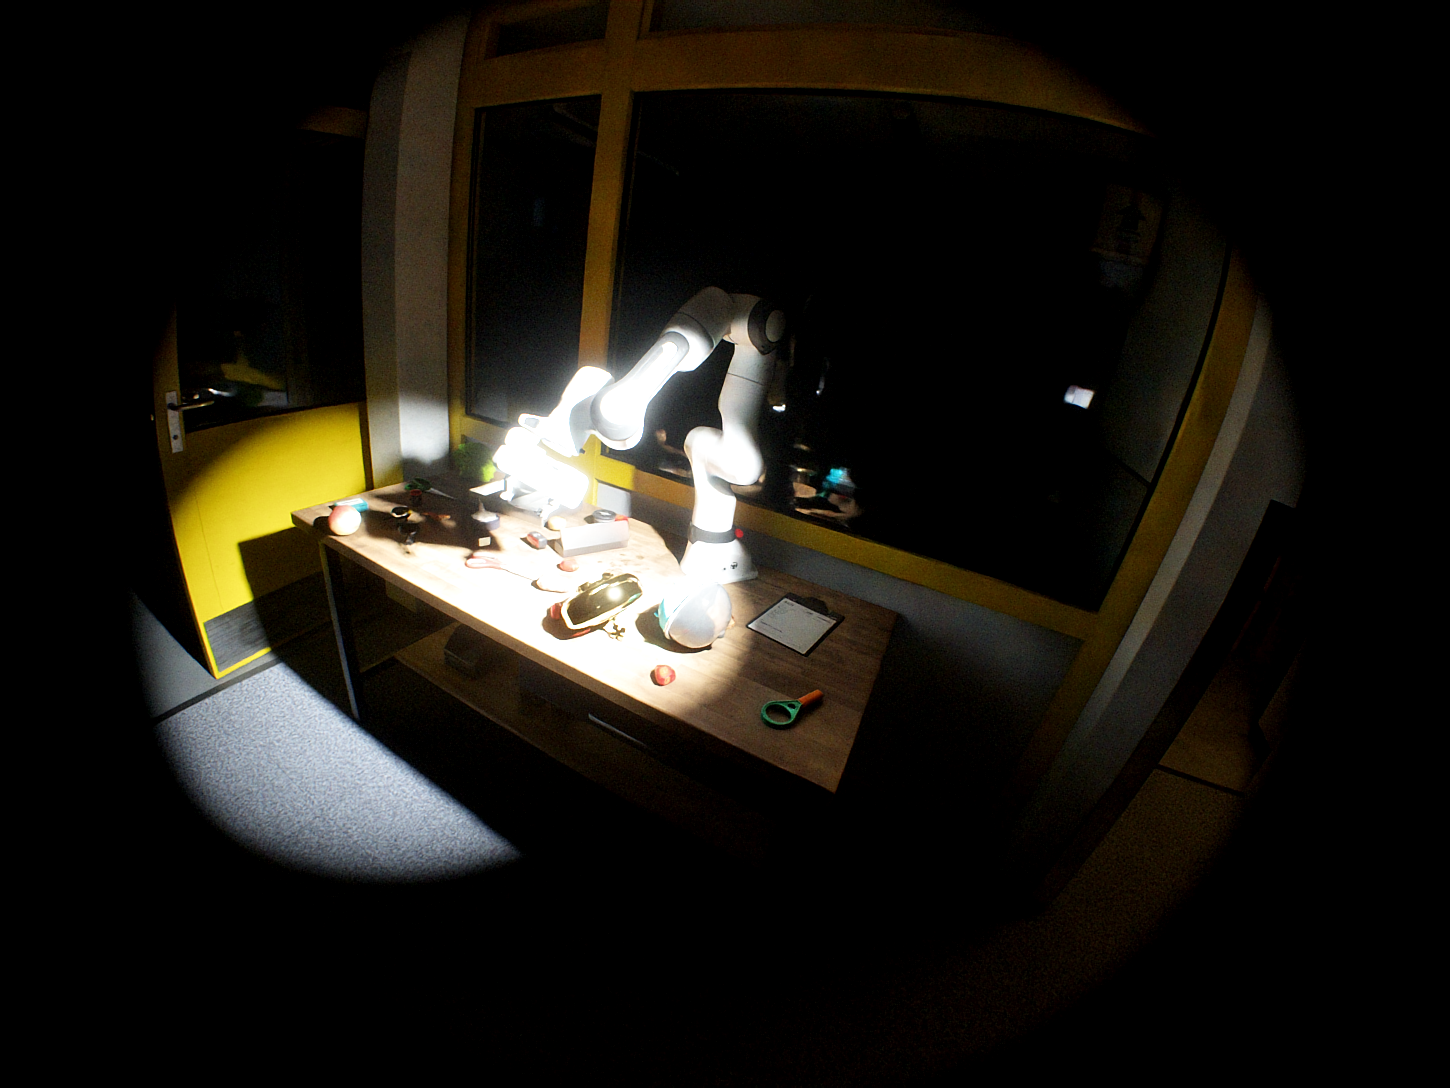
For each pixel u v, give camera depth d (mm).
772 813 951
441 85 1521
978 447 4797
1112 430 1903
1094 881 1555
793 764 867
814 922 1367
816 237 4868
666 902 1364
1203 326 1229
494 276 4359
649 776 1494
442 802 1515
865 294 4669
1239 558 992
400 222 1611
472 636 1862
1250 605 1000
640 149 3799
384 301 1728
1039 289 4176
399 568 1215
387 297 1715
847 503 4925
